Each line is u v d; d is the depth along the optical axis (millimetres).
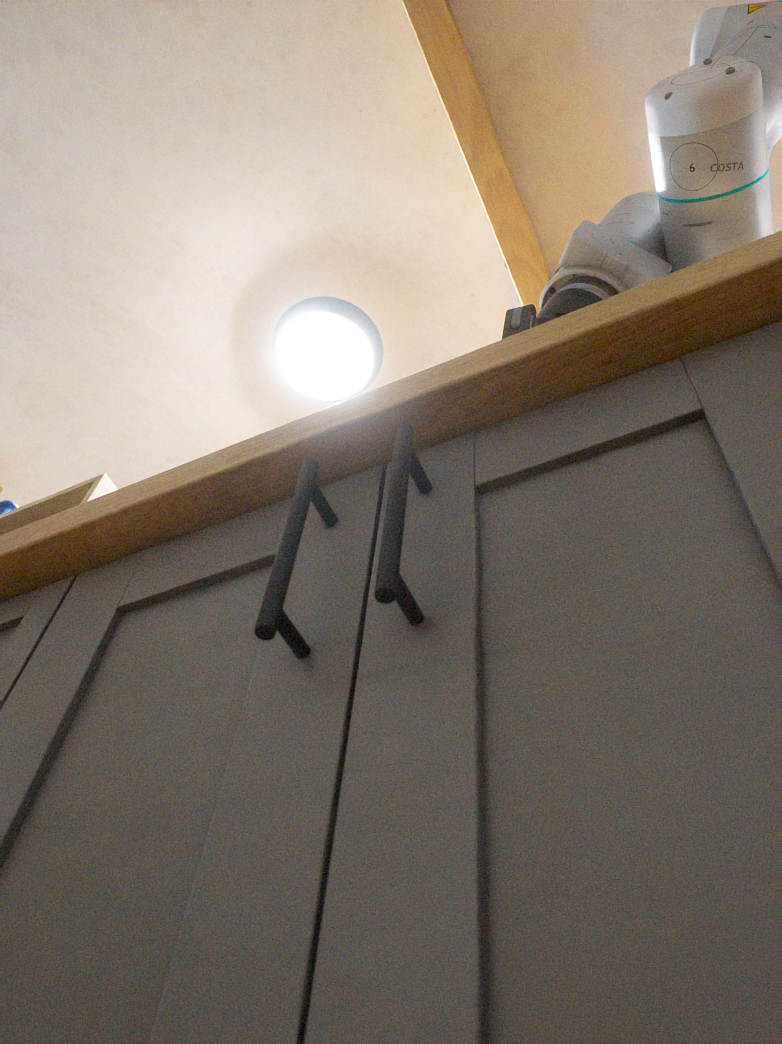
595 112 2047
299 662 493
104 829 467
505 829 357
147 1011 364
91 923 418
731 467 461
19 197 2301
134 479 2822
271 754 443
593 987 293
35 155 2233
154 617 624
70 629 650
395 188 2218
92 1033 368
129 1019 365
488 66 2031
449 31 1891
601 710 383
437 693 425
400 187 2216
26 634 676
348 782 405
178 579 637
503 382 596
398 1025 304
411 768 394
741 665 369
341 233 2297
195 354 2538
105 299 2456
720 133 736
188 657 563
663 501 476
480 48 2011
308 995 333
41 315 2499
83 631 638
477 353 617
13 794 516
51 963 409
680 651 389
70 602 686
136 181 2254
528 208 2221
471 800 366
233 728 486
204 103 2130
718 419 498
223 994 345
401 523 486
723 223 780
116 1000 376
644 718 369
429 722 412
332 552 571
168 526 692
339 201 2248
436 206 2238
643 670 390
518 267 2190
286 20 2011
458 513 541
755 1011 267
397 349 2483
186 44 2056
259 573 607
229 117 2146
